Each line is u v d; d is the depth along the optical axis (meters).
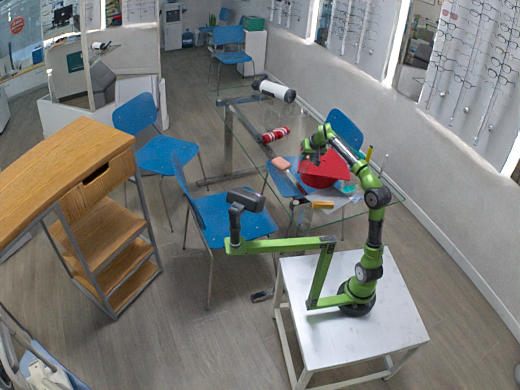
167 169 2.082
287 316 1.925
